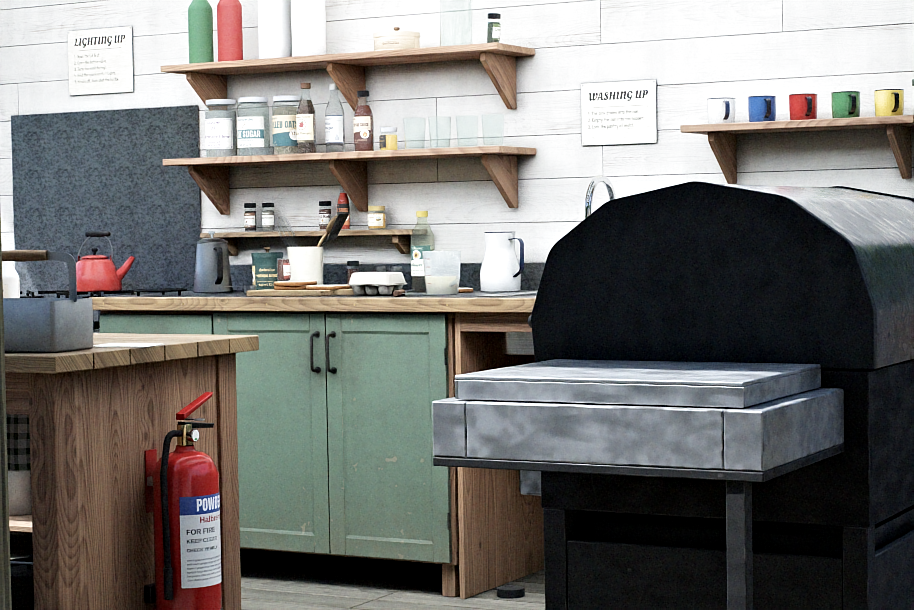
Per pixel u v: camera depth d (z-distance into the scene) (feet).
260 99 21.302
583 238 8.953
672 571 8.825
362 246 21.425
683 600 8.806
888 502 8.623
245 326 19.763
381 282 19.440
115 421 13.709
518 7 20.370
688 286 8.715
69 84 23.266
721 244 8.630
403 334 18.886
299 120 20.840
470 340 18.829
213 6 22.238
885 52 18.521
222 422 14.808
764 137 19.140
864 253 8.504
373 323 19.029
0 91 23.822
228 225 22.275
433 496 18.790
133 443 13.892
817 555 8.777
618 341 8.892
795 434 7.808
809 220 8.430
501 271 19.887
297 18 20.894
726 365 8.416
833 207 8.929
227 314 19.865
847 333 8.372
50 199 23.476
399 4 21.059
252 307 19.614
